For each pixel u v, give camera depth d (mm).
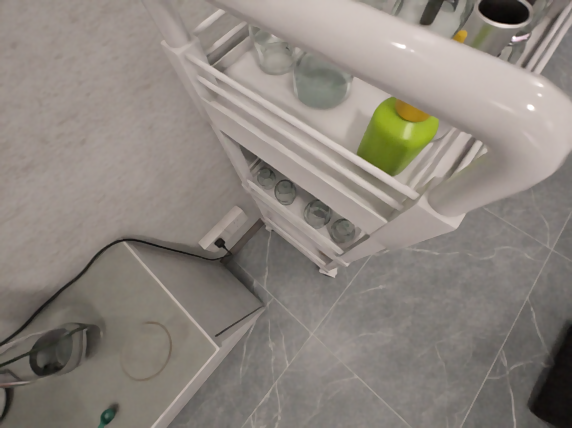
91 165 282
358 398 774
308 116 269
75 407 307
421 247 937
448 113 92
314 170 244
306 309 878
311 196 548
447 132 252
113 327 340
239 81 294
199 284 515
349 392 781
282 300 893
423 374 788
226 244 827
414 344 820
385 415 754
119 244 384
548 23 303
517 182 97
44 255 309
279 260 948
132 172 333
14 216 252
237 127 266
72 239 327
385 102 188
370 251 308
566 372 716
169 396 306
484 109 83
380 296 881
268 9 111
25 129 214
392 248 240
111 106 258
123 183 333
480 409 747
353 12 94
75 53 208
